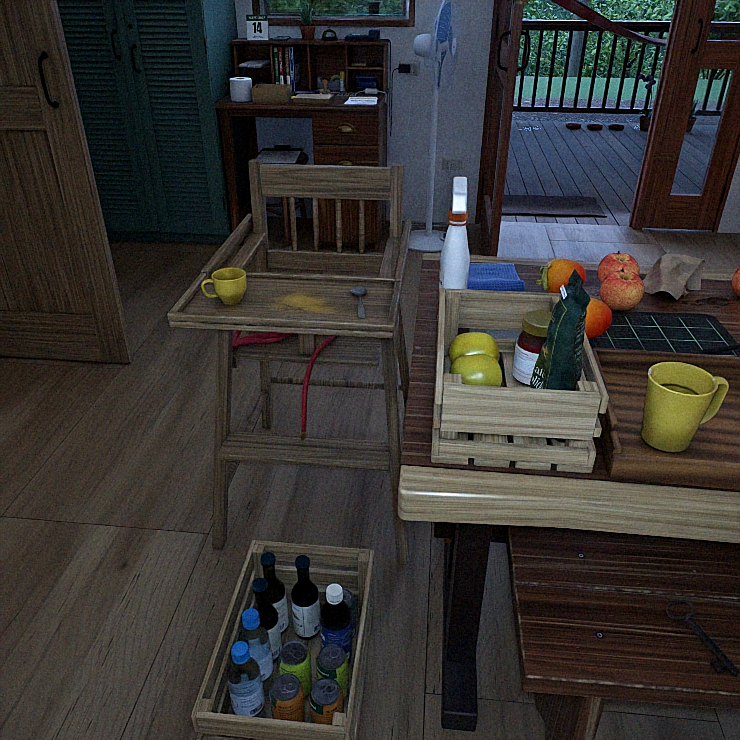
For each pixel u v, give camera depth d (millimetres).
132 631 1529
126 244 3660
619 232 3829
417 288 3160
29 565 1697
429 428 946
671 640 992
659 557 1132
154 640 1508
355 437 2160
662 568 1111
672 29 3365
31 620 1554
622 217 4060
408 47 3501
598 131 6188
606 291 1244
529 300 1054
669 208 3791
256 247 1639
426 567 1693
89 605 1591
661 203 3781
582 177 4832
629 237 3759
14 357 2601
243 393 2383
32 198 2237
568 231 3843
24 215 2273
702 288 1358
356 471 2015
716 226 3811
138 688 1408
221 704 1310
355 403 2328
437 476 857
